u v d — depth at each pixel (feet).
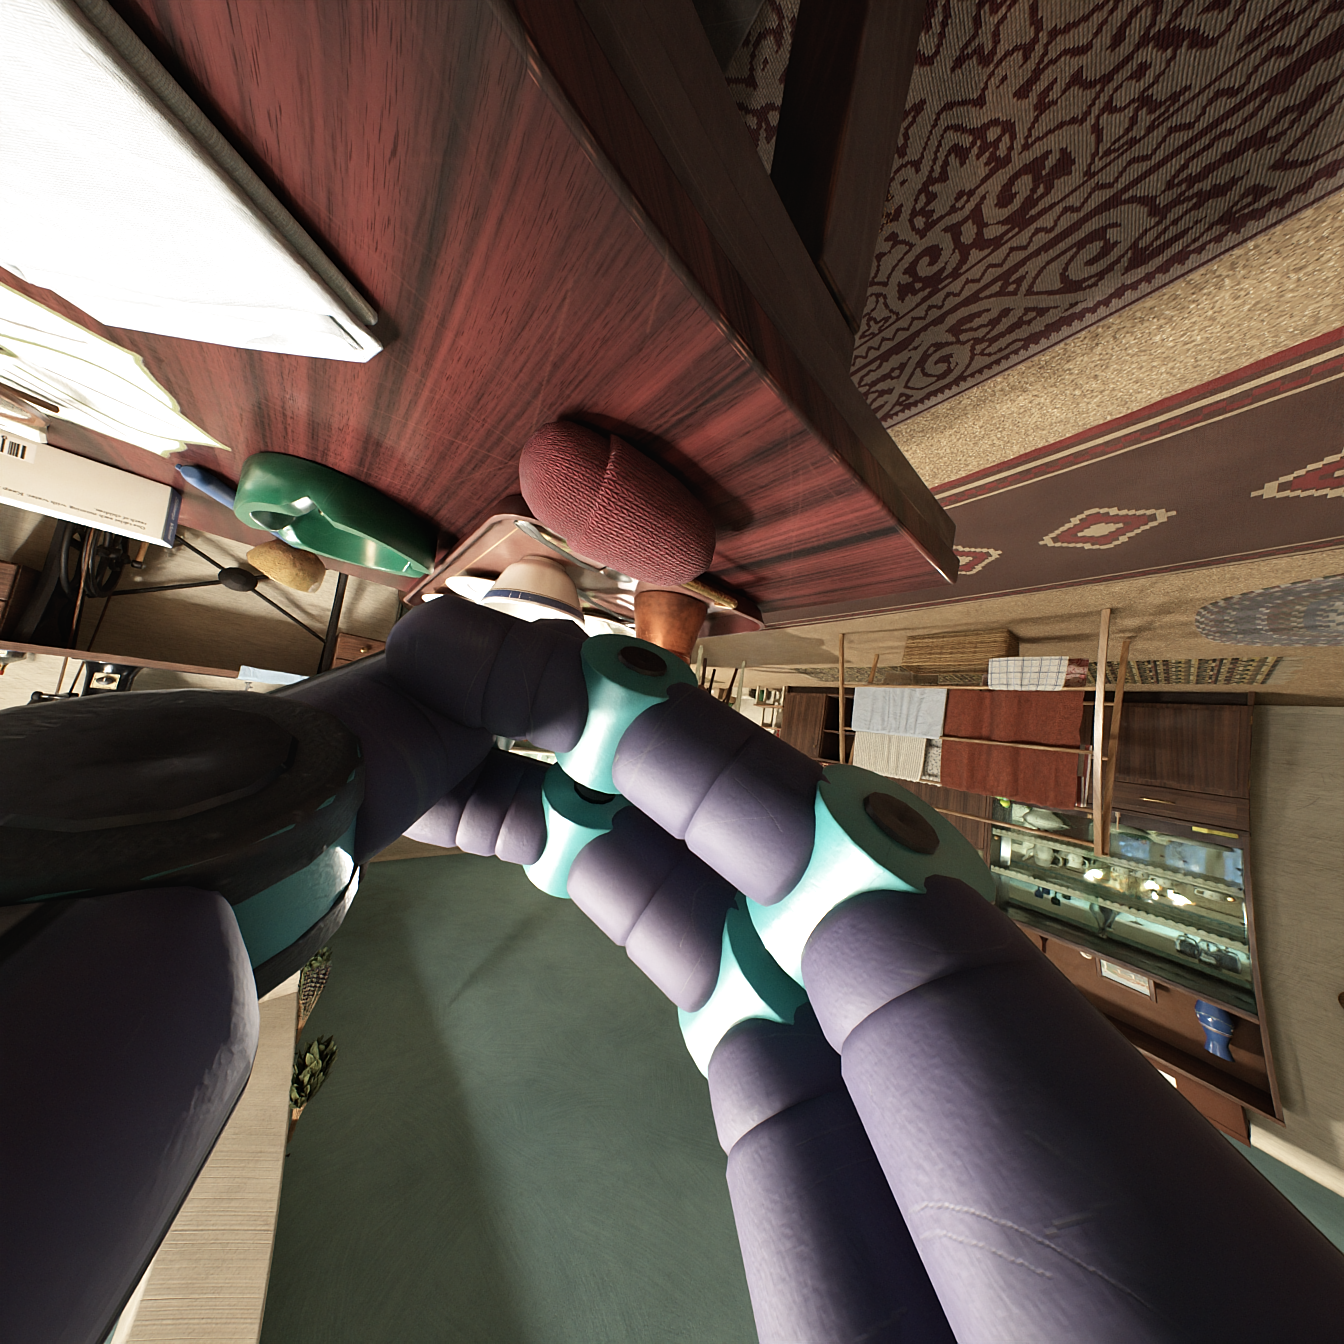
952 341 2.541
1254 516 3.860
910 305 2.386
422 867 13.803
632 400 0.616
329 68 0.394
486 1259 4.867
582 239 0.444
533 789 0.171
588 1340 4.493
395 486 0.994
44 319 0.751
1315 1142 8.970
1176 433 3.085
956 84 1.785
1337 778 9.080
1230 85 1.828
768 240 0.722
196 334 0.652
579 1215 5.247
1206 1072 9.181
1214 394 2.833
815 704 14.729
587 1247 5.021
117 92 0.413
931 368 2.694
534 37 0.357
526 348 0.568
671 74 0.451
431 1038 7.237
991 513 3.981
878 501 0.766
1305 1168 9.010
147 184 0.464
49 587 5.035
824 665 11.346
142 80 0.416
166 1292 4.243
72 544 5.242
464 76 0.374
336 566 1.754
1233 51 1.772
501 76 0.369
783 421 0.611
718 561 1.099
